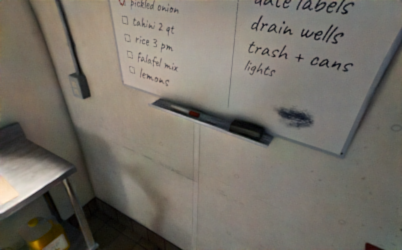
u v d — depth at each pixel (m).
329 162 0.829
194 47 0.869
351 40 0.630
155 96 1.102
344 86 0.687
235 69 0.828
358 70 0.653
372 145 0.735
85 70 1.271
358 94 0.680
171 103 1.046
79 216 1.394
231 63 0.825
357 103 0.691
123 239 1.882
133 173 1.528
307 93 0.747
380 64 0.625
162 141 1.232
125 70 1.105
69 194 1.291
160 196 1.496
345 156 0.791
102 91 1.284
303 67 0.717
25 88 1.318
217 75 0.875
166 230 1.665
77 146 1.706
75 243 1.586
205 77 0.905
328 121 0.755
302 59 0.709
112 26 1.019
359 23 0.607
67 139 1.623
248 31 0.748
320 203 0.926
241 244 1.305
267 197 1.049
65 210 1.798
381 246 0.886
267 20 0.707
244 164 1.025
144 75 1.060
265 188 1.030
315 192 0.914
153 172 1.409
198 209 1.355
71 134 1.636
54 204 1.611
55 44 1.293
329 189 0.878
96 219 2.013
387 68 0.631
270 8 0.688
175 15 0.847
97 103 1.359
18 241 1.585
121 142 1.428
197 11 0.800
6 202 1.040
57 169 1.191
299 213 1.001
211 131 1.031
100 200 1.977
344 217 0.903
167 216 1.568
